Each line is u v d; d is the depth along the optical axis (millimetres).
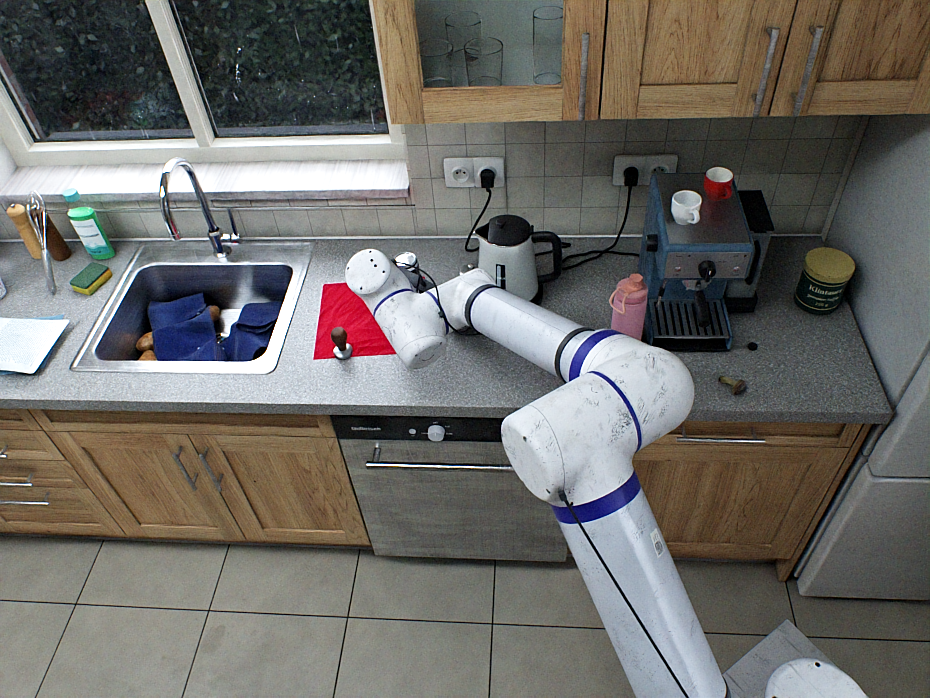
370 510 2130
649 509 1046
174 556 2494
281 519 2248
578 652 2189
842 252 1786
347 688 2162
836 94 1397
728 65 1380
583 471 996
